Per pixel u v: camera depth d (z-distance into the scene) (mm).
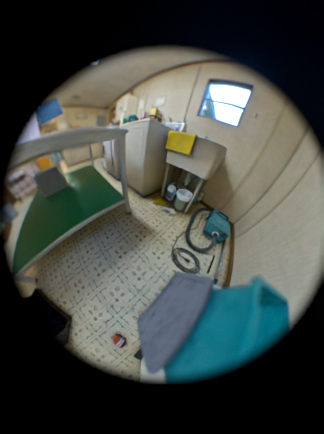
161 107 681
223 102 308
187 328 110
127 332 153
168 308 242
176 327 130
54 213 288
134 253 551
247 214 821
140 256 549
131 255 534
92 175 797
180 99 487
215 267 597
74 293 183
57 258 248
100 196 565
